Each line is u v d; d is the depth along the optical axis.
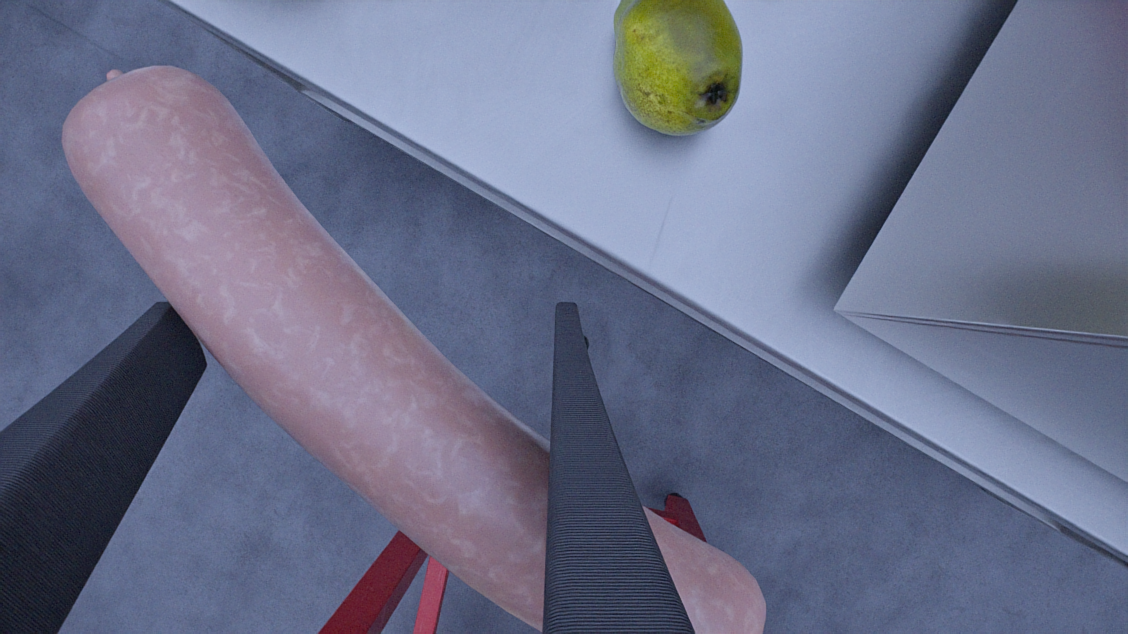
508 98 0.351
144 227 0.098
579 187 0.353
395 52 0.351
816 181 0.350
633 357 1.084
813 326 0.354
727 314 0.354
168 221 0.097
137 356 0.102
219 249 0.098
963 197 0.248
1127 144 0.175
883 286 0.272
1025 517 1.078
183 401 0.114
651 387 1.086
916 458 1.077
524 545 0.100
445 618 1.113
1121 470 0.291
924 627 1.096
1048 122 0.219
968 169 0.256
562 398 0.092
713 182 0.351
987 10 0.343
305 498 1.108
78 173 0.100
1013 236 0.202
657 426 1.089
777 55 0.347
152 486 1.112
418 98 0.352
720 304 0.354
